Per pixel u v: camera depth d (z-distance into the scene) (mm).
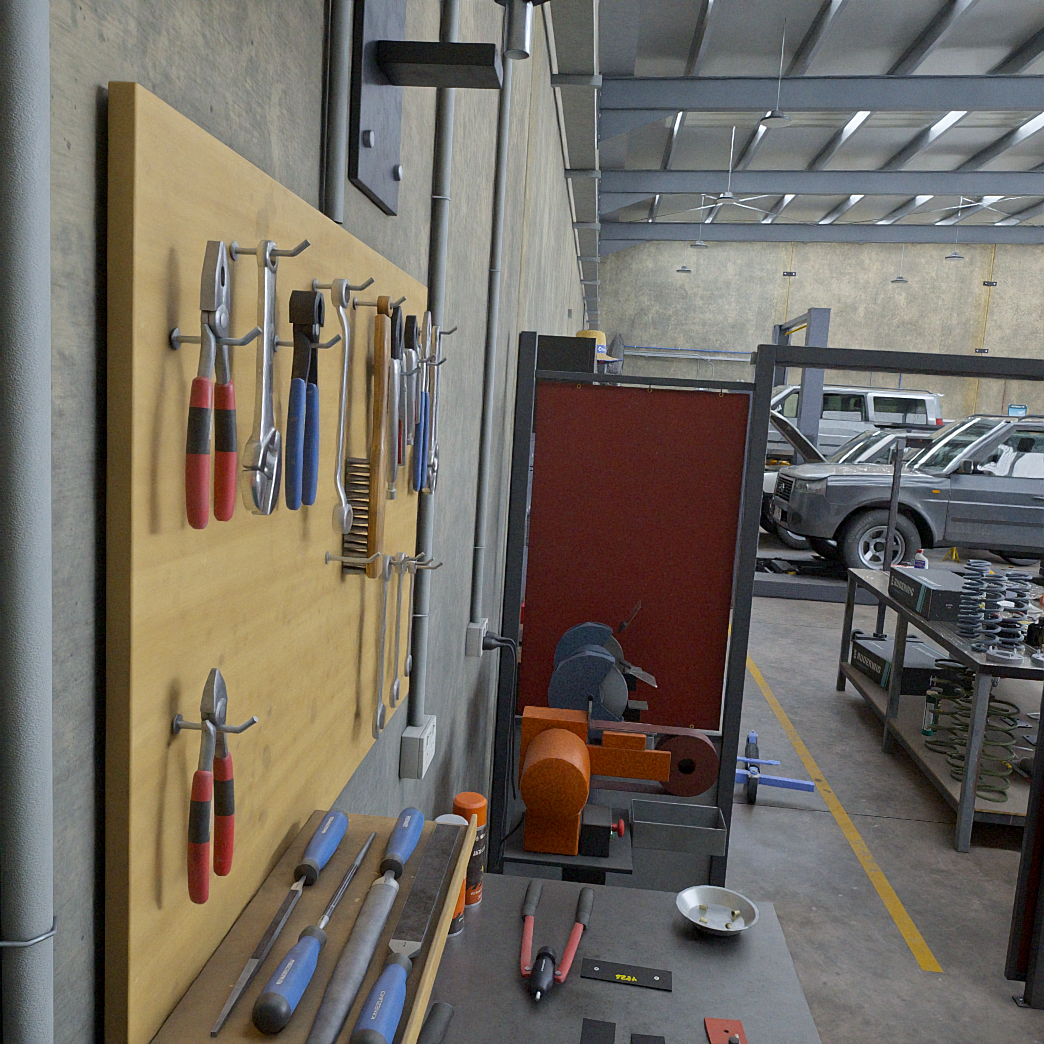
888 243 21222
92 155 515
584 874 2074
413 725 1592
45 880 474
